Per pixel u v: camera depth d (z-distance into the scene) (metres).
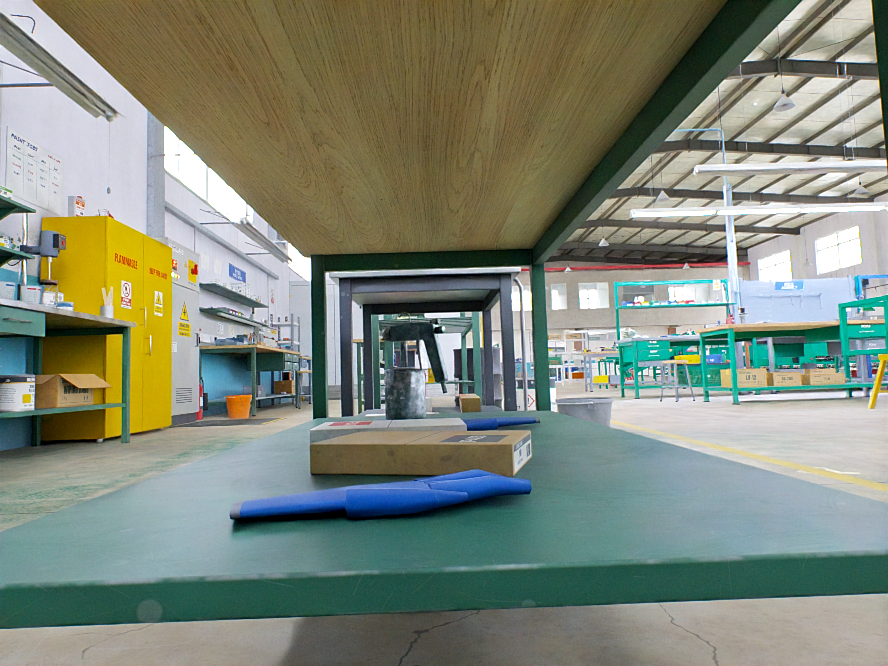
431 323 1.532
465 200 1.289
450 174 1.120
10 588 0.335
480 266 1.799
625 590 0.341
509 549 0.371
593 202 1.159
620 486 0.563
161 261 5.253
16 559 0.385
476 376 3.076
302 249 1.715
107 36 0.645
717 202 31.861
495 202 1.311
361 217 1.397
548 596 0.340
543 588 0.340
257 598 0.337
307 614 0.337
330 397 12.068
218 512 0.506
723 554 0.348
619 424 4.389
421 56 0.706
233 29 0.640
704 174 6.962
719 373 8.533
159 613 0.335
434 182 1.163
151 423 4.972
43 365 4.300
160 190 6.265
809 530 0.392
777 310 9.293
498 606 0.339
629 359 8.697
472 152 1.014
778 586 0.342
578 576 0.341
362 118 0.868
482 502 0.512
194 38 0.654
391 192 1.217
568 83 0.783
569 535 0.399
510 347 2.066
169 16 0.614
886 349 4.545
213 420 6.440
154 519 0.487
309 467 0.754
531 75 0.759
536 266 1.796
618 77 0.772
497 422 1.188
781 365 13.984
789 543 0.365
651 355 8.328
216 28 0.637
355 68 0.728
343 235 1.565
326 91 0.784
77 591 0.336
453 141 0.964
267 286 10.537
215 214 7.520
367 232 1.542
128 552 0.392
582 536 0.395
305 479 0.662
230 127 0.884
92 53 0.677
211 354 7.523
